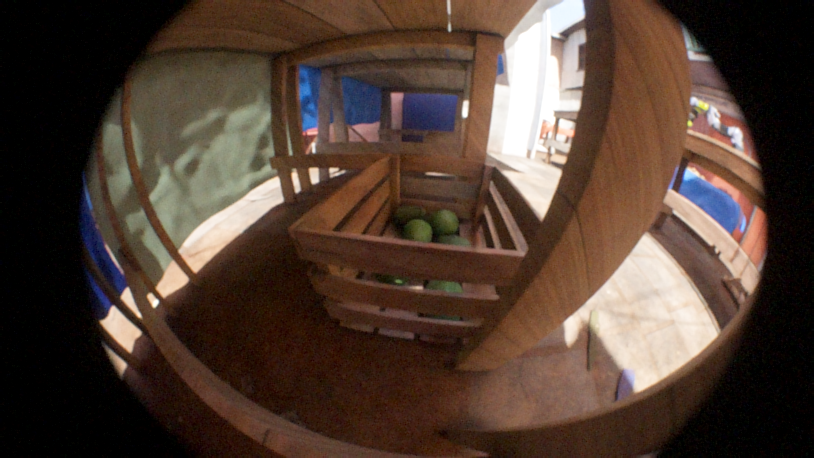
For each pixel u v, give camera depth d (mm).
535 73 1654
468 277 212
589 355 270
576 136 71
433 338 335
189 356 72
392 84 1491
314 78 822
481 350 196
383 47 467
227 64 274
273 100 537
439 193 637
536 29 1243
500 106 2007
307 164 664
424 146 899
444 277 216
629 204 68
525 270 121
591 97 54
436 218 586
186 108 225
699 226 333
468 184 607
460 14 284
